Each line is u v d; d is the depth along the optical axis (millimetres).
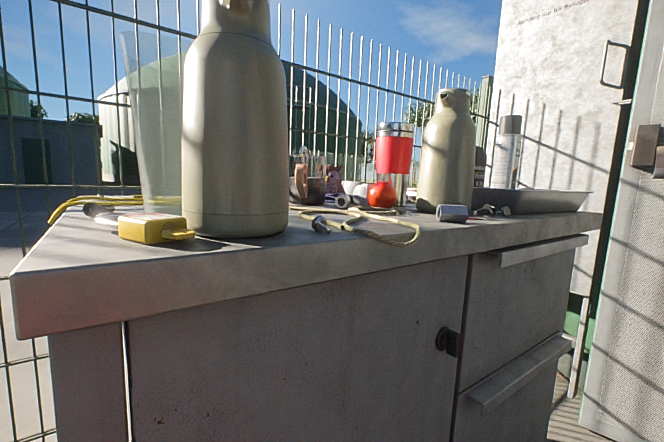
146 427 261
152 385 259
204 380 285
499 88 1528
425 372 490
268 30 297
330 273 307
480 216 583
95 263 199
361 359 401
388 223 437
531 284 680
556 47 1330
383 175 707
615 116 1189
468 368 569
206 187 274
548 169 1378
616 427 1185
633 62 1313
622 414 1170
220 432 301
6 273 2771
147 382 257
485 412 557
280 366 331
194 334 273
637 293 1115
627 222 1117
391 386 445
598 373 1205
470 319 548
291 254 278
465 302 542
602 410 1206
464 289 523
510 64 1482
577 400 1432
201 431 290
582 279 1299
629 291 1128
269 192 291
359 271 329
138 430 258
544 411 850
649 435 1127
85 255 216
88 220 358
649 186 1073
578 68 1273
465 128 564
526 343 710
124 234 264
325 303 354
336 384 382
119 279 205
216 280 243
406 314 442
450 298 502
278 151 296
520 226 532
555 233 627
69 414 235
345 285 368
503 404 683
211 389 290
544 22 1361
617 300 1152
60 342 226
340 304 367
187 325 269
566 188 1327
